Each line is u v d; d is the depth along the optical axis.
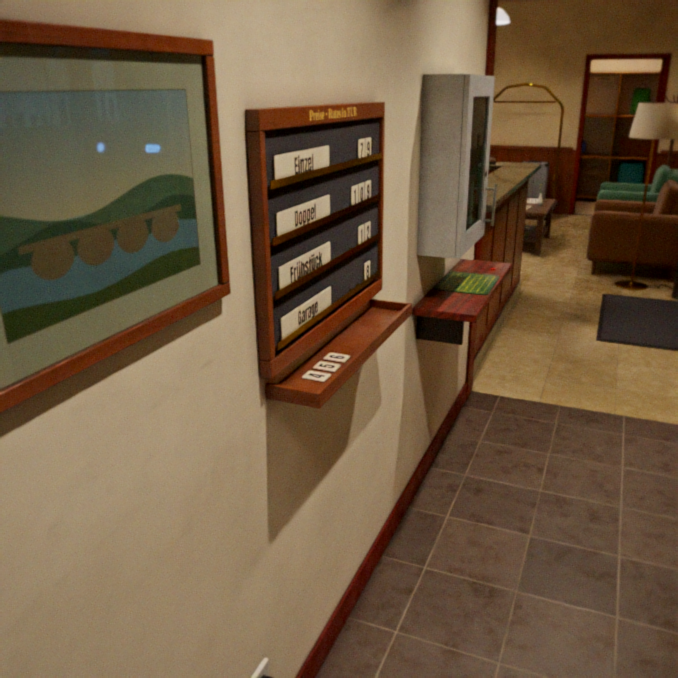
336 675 1.936
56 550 0.889
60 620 0.913
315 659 1.903
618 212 5.815
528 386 3.815
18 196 0.744
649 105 5.090
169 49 0.936
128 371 0.981
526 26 8.423
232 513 1.342
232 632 1.413
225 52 1.100
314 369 1.527
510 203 4.444
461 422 3.413
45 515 0.862
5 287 0.745
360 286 1.773
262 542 1.493
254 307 1.313
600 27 8.093
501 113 8.914
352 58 1.596
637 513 2.659
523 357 4.227
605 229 5.849
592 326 4.763
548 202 7.252
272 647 1.627
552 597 2.224
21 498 0.820
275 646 1.644
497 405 3.591
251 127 1.185
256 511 1.443
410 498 2.735
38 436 0.833
